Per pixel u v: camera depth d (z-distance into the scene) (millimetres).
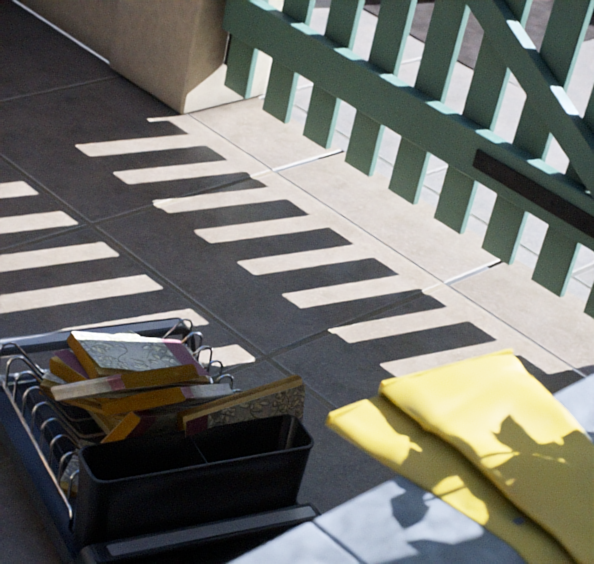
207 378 2181
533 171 2556
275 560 817
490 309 2690
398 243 2826
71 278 2514
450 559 846
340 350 2489
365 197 2954
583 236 2518
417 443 921
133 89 3158
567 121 2483
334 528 849
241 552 1943
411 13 2707
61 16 3319
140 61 3139
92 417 2080
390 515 868
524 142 2593
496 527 875
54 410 1992
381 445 914
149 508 1844
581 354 2622
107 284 2520
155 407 1879
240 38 2971
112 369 2006
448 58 2662
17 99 3022
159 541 1850
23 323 2380
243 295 2572
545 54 2516
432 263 2788
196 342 2428
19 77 3102
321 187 2954
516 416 951
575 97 3579
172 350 2118
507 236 2673
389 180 3035
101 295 2489
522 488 892
